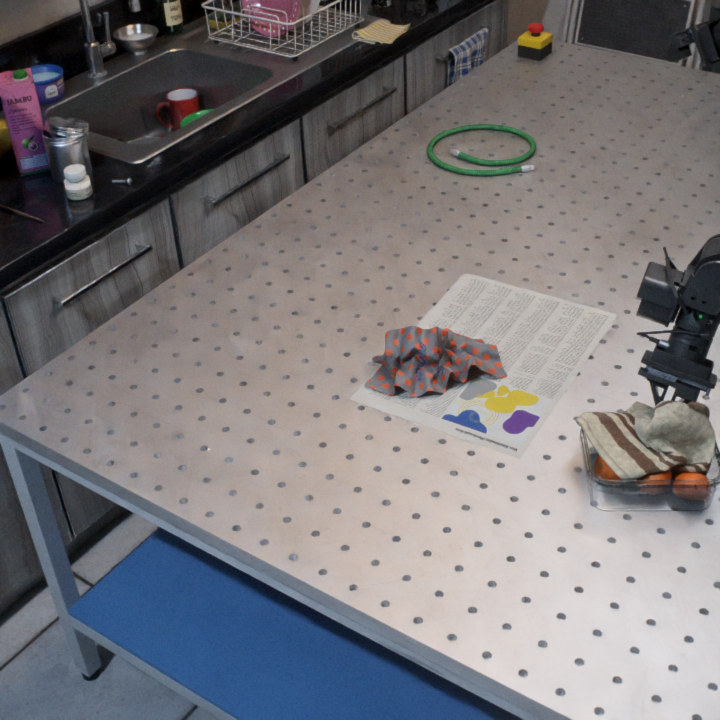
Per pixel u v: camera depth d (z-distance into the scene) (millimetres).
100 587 2041
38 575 2346
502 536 1458
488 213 2158
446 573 1410
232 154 2378
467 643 1318
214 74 2694
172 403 1716
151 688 2126
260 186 2485
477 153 2371
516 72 2727
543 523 1474
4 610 2291
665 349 1485
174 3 2737
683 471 1478
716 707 1228
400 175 2303
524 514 1489
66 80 2577
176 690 1895
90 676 2137
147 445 1637
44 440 1656
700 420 1474
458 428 1639
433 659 1329
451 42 2988
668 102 2549
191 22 2860
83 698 2112
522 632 1328
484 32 3047
